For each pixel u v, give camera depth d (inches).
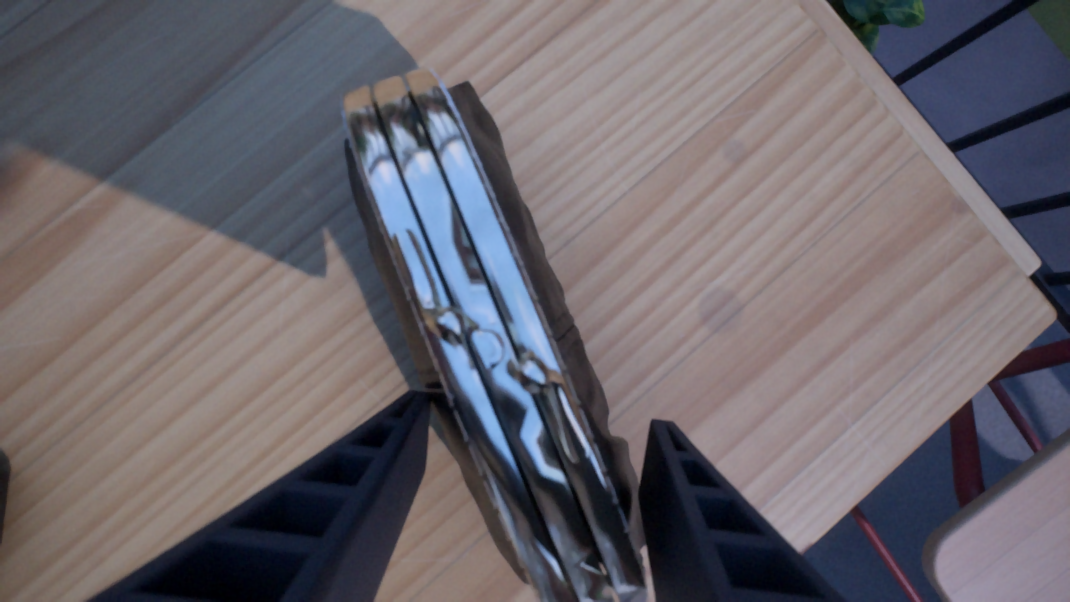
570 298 6.33
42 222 6.01
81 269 6.02
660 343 6.38
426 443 4.20
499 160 4.31
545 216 6.34
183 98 6.14
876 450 6.50
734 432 6.41
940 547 18.87
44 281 6.00
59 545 5.94
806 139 6.55
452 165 3.08
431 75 3.48
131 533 5.98
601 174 6.39
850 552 36.72
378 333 6.20
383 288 6.21
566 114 6.39
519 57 6.37
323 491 2.82
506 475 3.00
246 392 6.09
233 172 6.15
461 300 2.98
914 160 6.62
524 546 3.05
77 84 6.07
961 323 6.60
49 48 6.06
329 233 6.19
